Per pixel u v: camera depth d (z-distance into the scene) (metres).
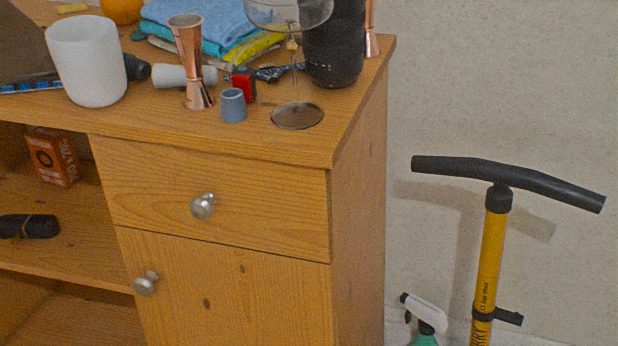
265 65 0.966
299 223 0.859
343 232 0.929
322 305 0.935
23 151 1.414
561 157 1.089
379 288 1.292
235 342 1.047
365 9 0.846
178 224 0.933
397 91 1.114
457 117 1.106
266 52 1.003
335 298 0.946
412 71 1.085
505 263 1.248
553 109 1.047
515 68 1.029
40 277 1.523
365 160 1.002
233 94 0.843
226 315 1.016
